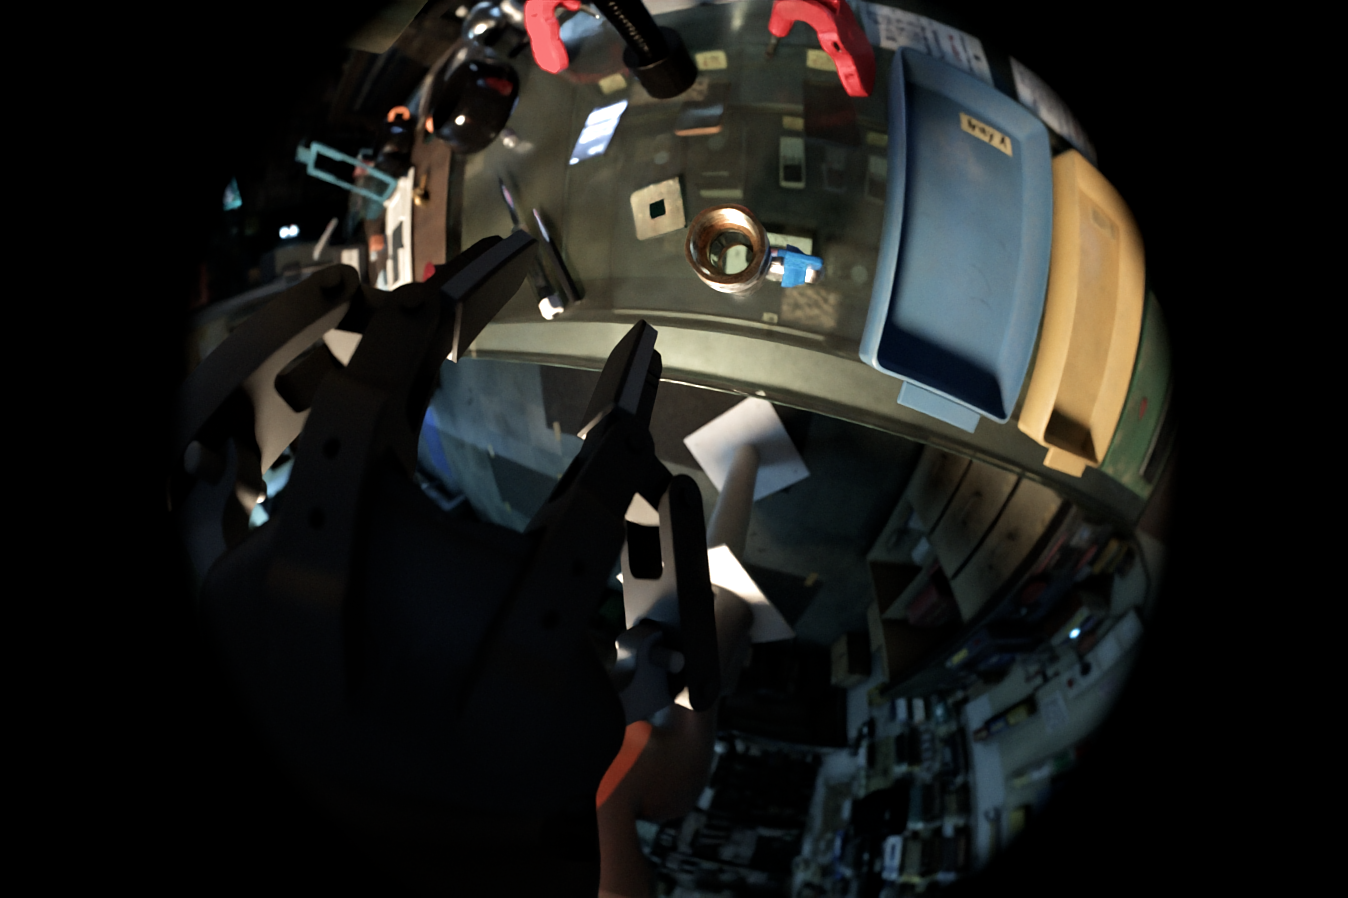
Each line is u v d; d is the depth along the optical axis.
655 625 0.062
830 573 1.322
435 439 2.529
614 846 0.118
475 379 1.737
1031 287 0.062
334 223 0.290
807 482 1.162
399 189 0.195
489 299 0.054
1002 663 0.266
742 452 1.121
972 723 0.331
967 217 0.076
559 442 1.637
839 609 1.413
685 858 0.576
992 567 0.364
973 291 0.096
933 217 0.089
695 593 0.059
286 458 0.701
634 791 0.198
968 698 0.406
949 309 0.110
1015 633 0.257
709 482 1.355
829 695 1.517
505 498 2.267
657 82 0.091
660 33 0.055
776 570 1.448
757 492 1.261
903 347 0.135
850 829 0.355
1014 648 0.246
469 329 0.053
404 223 0.232
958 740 0.325
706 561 0.065
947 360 0.124
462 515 2.673
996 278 0.083
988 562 0.367
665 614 0.057
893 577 1.016
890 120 0.066
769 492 1.237
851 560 1.238
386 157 0.145
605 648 2.121
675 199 0.146
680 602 0.055
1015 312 0.082
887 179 0.091
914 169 0.079
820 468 1.111
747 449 1.141
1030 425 0.094
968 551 0.474
